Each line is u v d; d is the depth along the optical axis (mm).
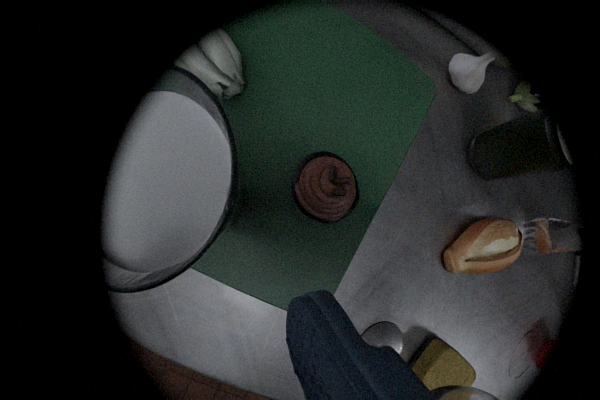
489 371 353
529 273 368
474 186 309
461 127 296
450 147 291
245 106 199
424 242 286
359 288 261
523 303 369
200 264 196
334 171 167
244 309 223
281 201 215
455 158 295
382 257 268
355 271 258
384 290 272
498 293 341
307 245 226
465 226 307
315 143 222
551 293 406
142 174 72
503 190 330
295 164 217
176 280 200
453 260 277
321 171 170
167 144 74
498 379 367
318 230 229
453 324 313
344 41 223
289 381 242
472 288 320
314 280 231
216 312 214
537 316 392
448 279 303
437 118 282
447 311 307
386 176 249
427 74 274
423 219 283
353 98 231
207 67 152
